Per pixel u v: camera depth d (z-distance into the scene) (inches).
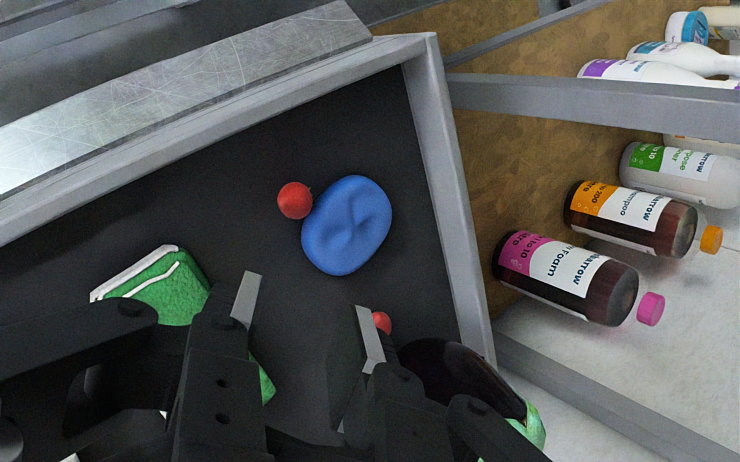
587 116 16.00
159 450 2.68
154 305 11.50
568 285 24.75
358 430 4.53
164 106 12.02
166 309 11.68
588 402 23.05
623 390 24.32
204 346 3.83
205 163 12.07
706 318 26.53
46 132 11.00
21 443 2.60
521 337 29.56
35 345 3.01
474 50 24.84
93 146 11.20
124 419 3.98
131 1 32.95
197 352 3.34
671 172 31.72
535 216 30.60
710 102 12.54
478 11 51.96
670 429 20.29
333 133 13.88
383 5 50.66
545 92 16.88
